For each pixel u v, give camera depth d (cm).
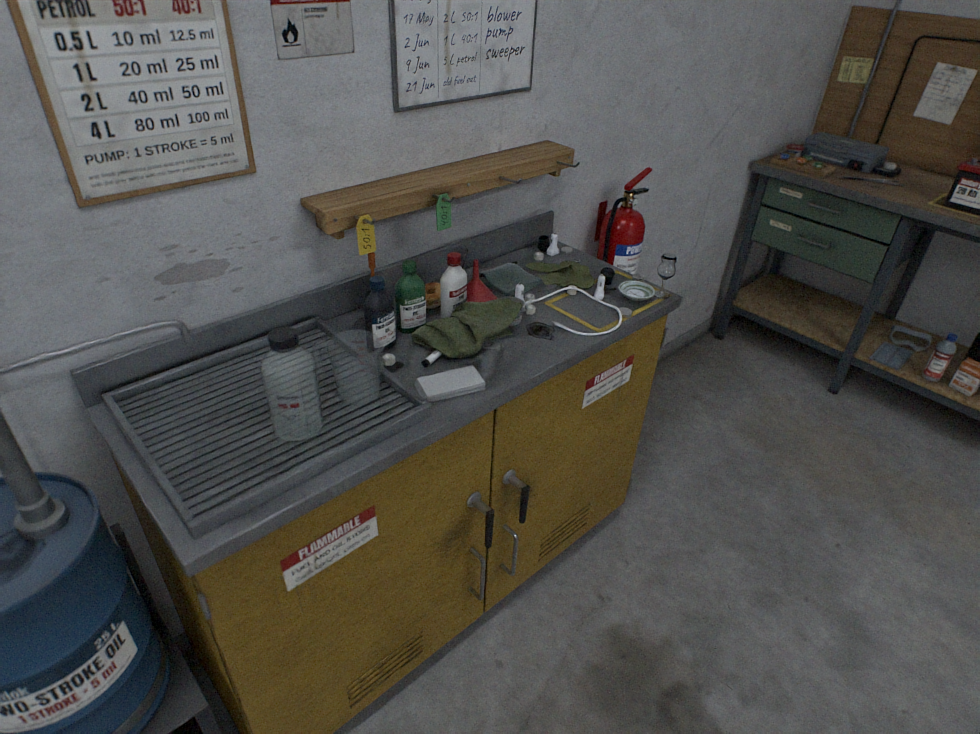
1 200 102.1
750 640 186.5
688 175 245.4
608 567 205.7
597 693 171.8
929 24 254.2
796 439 261.6
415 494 130.9
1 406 115.8
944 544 219.2
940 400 257.0
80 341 120.1
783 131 284.7
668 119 219.3
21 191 103.4
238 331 137.6
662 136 221.4
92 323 120.1
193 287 130.5
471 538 155.4
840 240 261.6
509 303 151.0
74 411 125.3
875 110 278.8
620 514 224.4
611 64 186.7
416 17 136.2
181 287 128.7
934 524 226.5
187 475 107.7
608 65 186.0
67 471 129.8
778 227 278.8
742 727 166.0
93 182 109.0
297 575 116.9
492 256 183.0
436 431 122.3
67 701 99.7
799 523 224.3
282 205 135.7
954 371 266.7
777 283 327.3
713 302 317.7
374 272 156.0
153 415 120.6
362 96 137.0
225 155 122.1
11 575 90.6
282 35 120.0
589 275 177.1
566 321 156.8
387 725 162.8
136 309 124.6
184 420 119.1
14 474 90.8
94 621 98.7
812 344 288.4
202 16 109.0
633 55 191.6
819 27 263.8
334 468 112.1
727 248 300.1
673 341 303.3
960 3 246.6
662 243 255.5
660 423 266.6
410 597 148.2
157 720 117.0
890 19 261.7
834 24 271.8
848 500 234.5
